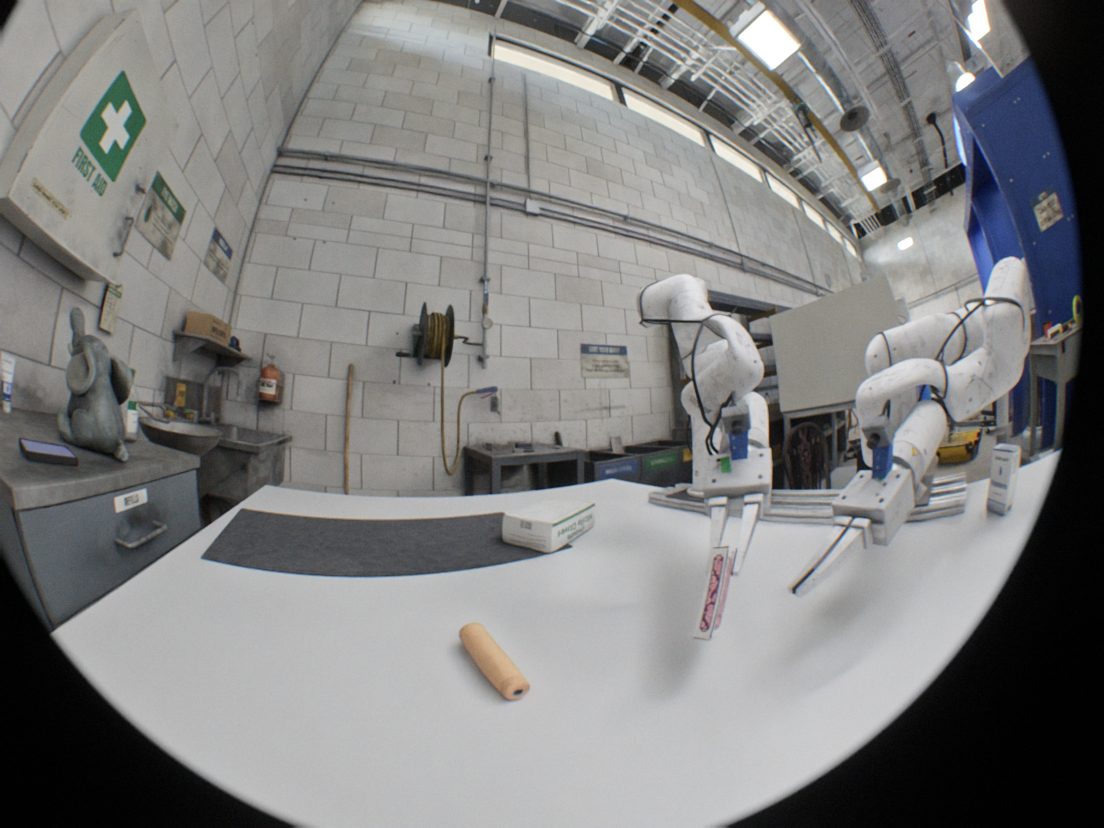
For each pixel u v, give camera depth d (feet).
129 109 1.349
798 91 11.697
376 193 7.181
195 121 2.941
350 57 8.073
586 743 0.343
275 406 5.195
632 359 8.360
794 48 6.925
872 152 12.193
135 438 1.467
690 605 0.997
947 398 0.612
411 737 0.354
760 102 12.816
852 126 10.236
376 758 0.240
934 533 0.460
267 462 3.776
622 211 9.845
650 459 5.726
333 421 5.544
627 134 11.339
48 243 0.843
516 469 6.501
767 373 9.322
